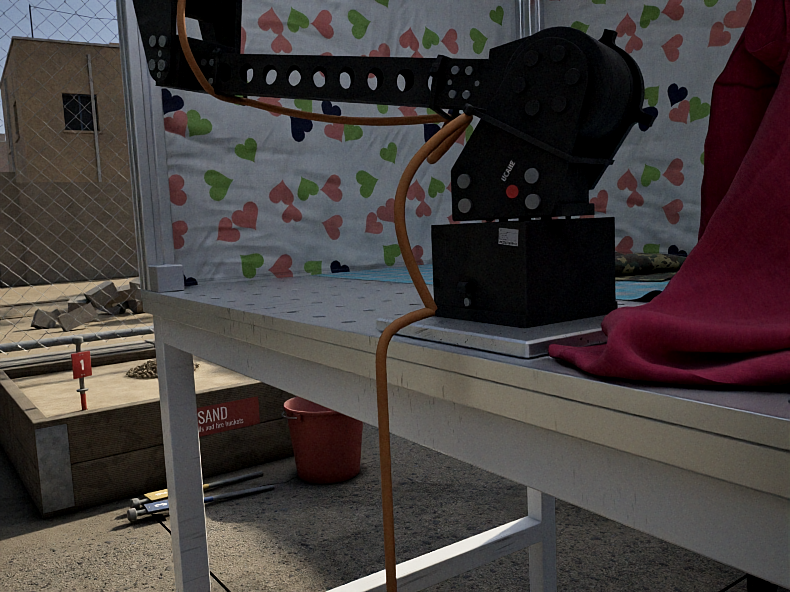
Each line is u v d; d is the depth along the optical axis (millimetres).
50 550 1912
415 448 2632
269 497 2218
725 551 300
